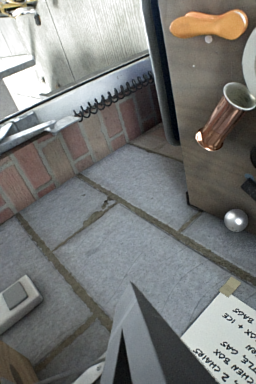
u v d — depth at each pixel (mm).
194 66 374
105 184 763
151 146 874
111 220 635
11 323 465
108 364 72
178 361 53
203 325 393
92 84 795
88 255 565
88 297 483
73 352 409
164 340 60
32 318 474
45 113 734
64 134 765
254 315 386
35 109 713
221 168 457
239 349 355
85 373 376
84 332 432
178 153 800
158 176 731
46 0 2081
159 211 620
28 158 721
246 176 423
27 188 751
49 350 420
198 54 357
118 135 897
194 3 317
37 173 755
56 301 492
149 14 491
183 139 488
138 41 1612
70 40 2171
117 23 1651
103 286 495
